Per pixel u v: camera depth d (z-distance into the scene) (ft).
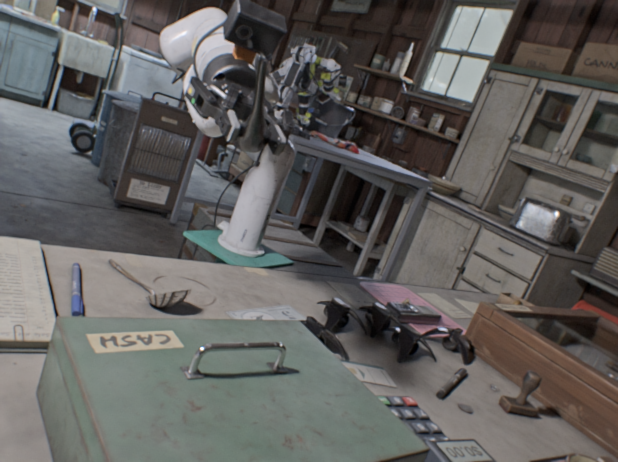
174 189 11.591
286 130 1.990
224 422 1.394
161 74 19.875
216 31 2.371
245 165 17.501
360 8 16.617
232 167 17.887
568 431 2.837
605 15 10.705
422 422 2.170
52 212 9.693
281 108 9.110
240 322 1.994
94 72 18.895
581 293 9.929
